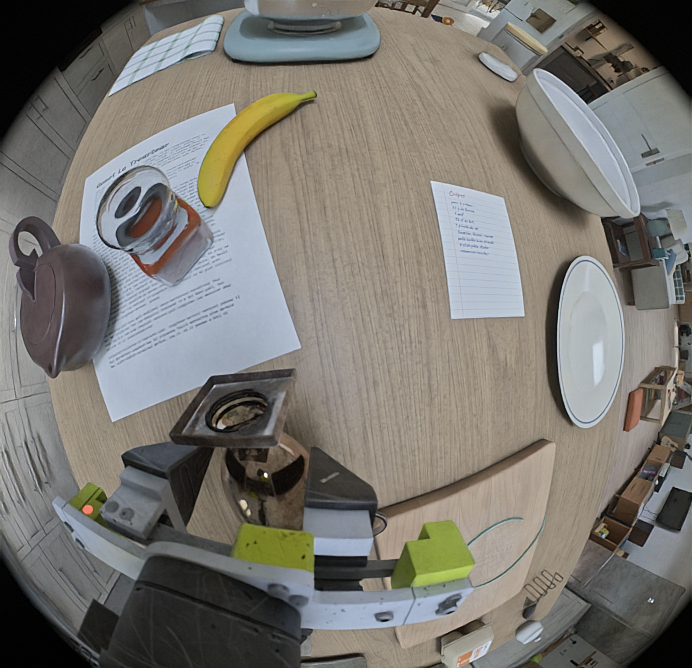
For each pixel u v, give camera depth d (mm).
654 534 1133
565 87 174
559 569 360
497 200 263
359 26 180
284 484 118
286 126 206
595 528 1765
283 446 129
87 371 167
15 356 404
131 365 182
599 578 943
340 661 218
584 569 1160
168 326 191
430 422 247
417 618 59
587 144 248
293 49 170
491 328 261
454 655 220
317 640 226
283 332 215
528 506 264
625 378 1835
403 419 241
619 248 1505
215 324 201
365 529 76
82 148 131
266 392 130
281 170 208
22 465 316
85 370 166
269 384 137
